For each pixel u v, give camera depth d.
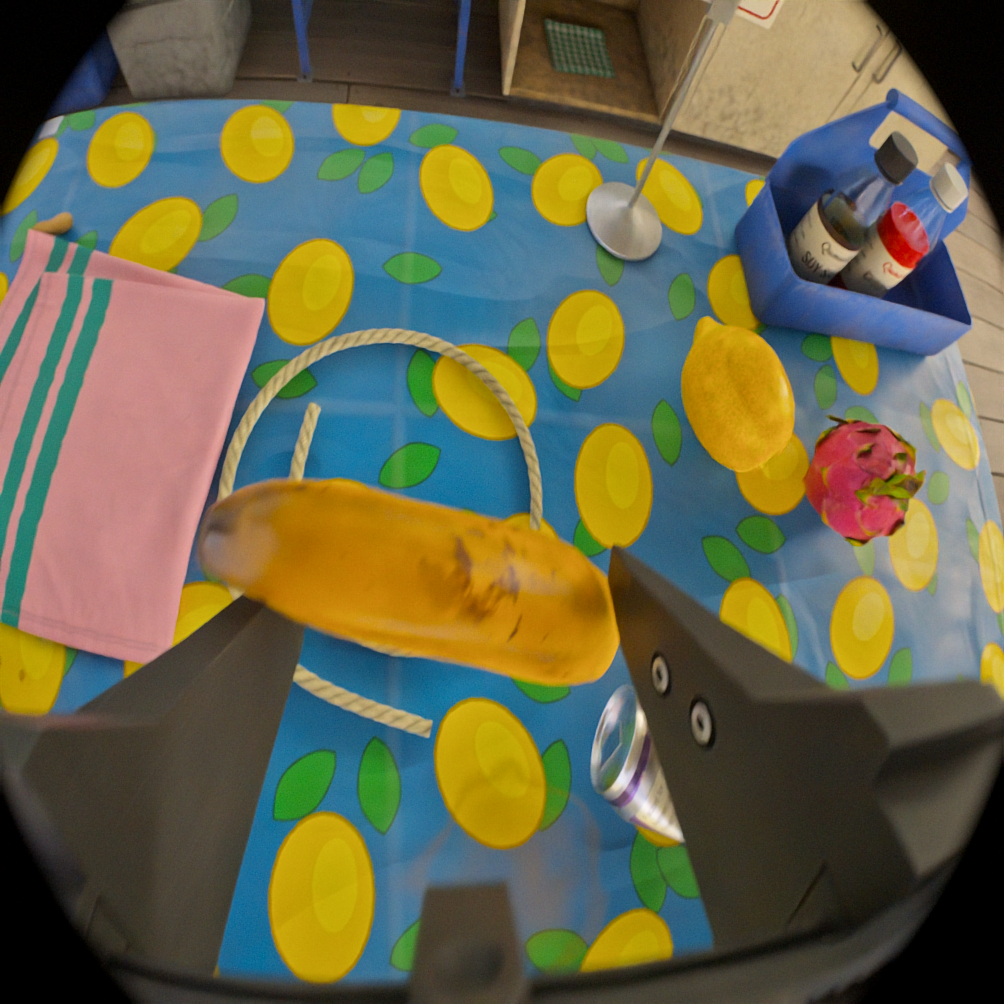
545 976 0.054
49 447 0.284
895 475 0.282
